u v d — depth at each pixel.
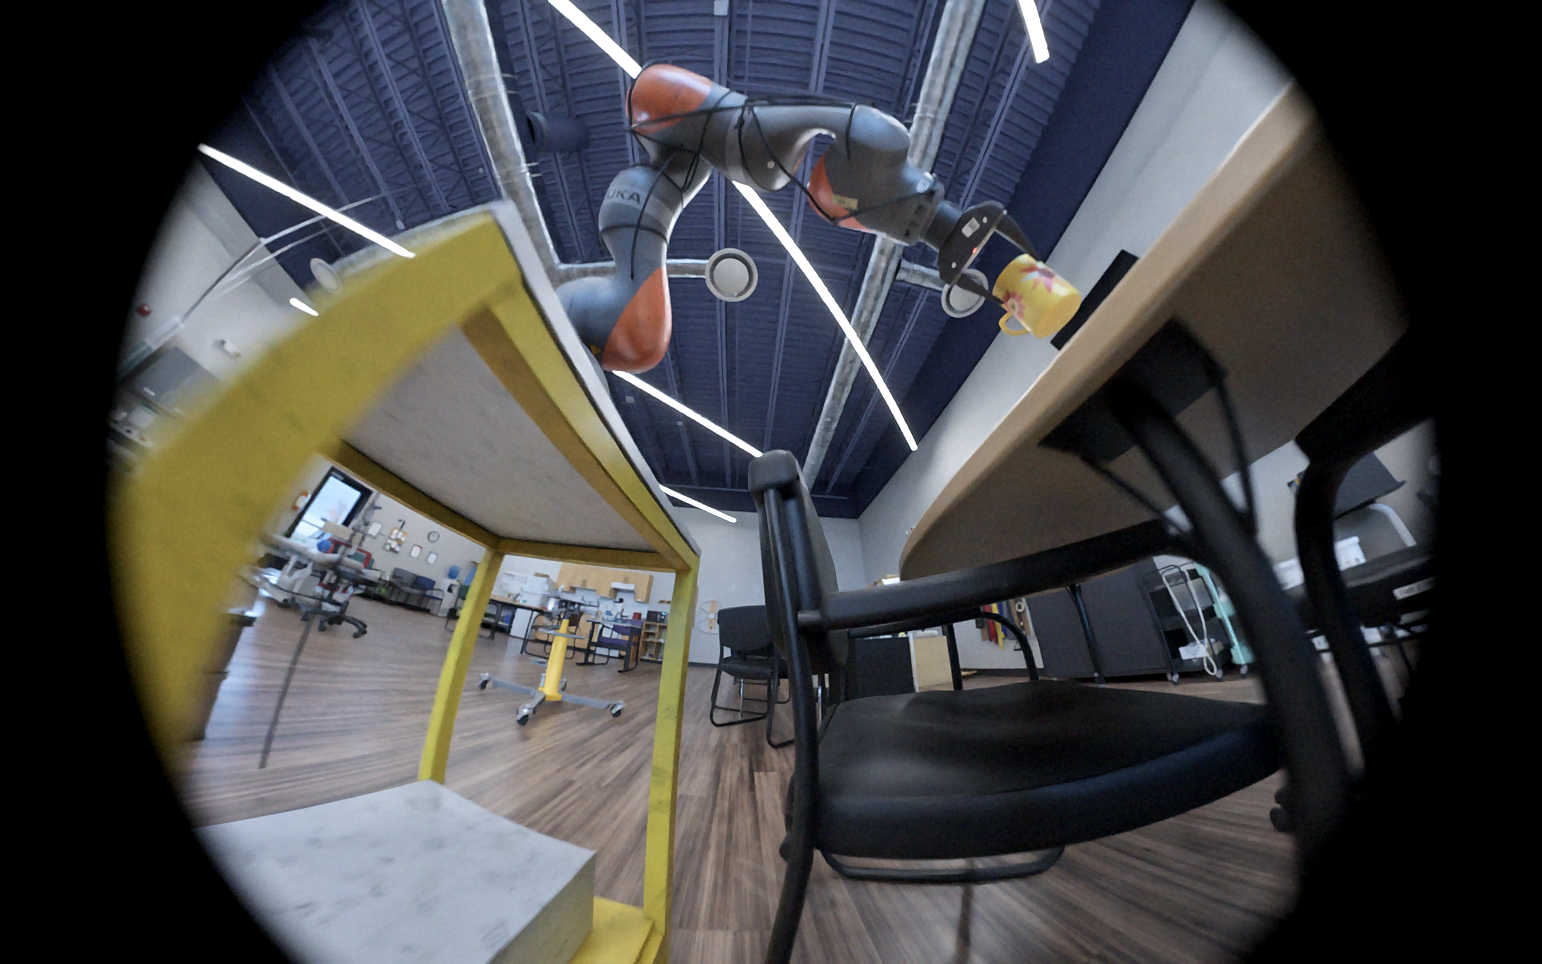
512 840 0.150
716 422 6.706
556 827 0.421
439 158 1.562
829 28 1.017
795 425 6.734
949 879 0.308
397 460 0.200
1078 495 0.219
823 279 3.752
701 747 1.186
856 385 5.602
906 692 1.324
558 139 1.598
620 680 2.782
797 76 1.590
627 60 0.819
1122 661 1.190
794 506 0.339
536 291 0.094
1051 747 0.161
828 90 1.703
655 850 0.202
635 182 0.305
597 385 0.155
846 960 0.183
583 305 0.356
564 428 0.137
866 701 0.471
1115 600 1.344
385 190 1.346
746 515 7.910
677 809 0.627
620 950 0.109
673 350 4.948
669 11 0.980
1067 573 0.171
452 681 0.278
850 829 0.155
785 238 2.009
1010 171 2.052
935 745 0.222
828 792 0.191
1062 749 0.153
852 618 0.217
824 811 0.170
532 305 0.095
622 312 0.383
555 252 2.190
